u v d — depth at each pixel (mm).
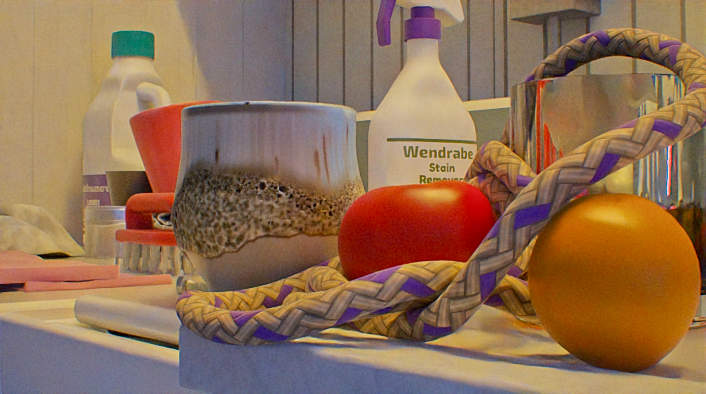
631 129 279
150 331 445
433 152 852
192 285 508
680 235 264
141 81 1262
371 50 1463
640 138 278
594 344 263
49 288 672
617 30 385
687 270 258
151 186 1058
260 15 1589
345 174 447
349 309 300
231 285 443
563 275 263
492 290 286
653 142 280
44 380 498
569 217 270
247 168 428
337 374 290
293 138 431
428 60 867
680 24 1070
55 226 1148
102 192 1253
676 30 1074
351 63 1497
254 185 425
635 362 265
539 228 277
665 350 263
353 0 1493
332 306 300
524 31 1240
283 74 1620
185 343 356
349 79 1500
